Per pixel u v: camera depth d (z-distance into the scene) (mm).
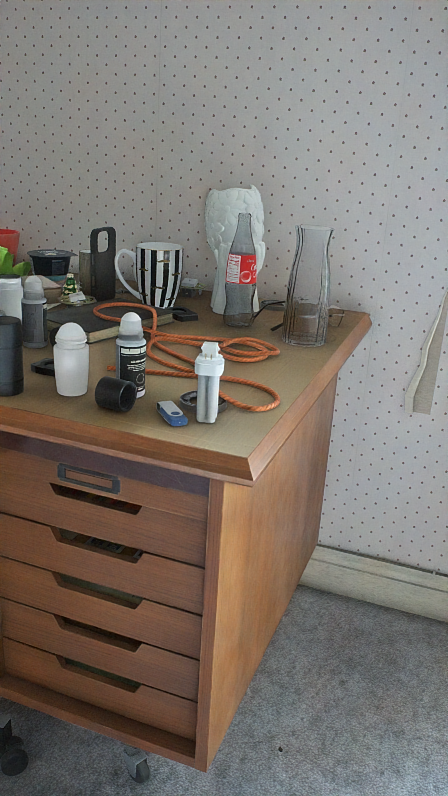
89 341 1189
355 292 1528
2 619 1132
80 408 919
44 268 1611
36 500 1025
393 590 1699
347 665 1519
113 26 1535
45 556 1054
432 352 1508
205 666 971
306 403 1022
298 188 1502
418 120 1377
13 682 1159
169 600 994
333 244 1513
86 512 998
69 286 1427
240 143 1516
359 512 1687
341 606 1712
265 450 854
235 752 1286
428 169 1399
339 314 1355
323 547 1745
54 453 954
